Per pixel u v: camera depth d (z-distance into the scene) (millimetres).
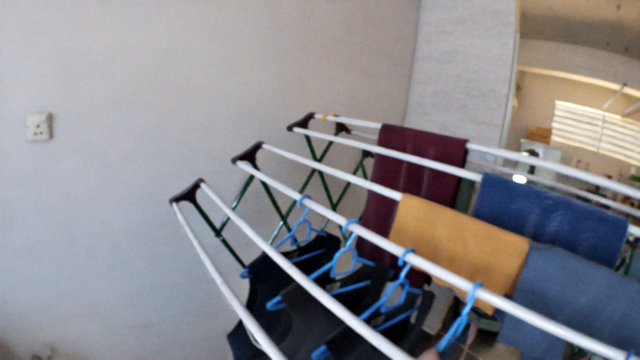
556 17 1806
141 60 725
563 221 363
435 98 1676
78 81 602
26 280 560
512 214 434
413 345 515
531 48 2586
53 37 491
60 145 611
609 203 478
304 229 1488
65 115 601
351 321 325
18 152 503
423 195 675
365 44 1401
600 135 2805
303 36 1124
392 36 1538
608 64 1864
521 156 492
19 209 532
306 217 1472
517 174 689
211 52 882
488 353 1649
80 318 737
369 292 537
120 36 650
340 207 1651
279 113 1168
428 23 1628
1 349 399
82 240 722
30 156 539
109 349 841
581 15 1520
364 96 1516
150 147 834
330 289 549
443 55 1589
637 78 1578
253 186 1184
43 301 615
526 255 342
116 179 775
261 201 1237
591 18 1460
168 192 923
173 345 1079
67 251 684
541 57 2514
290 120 1219
